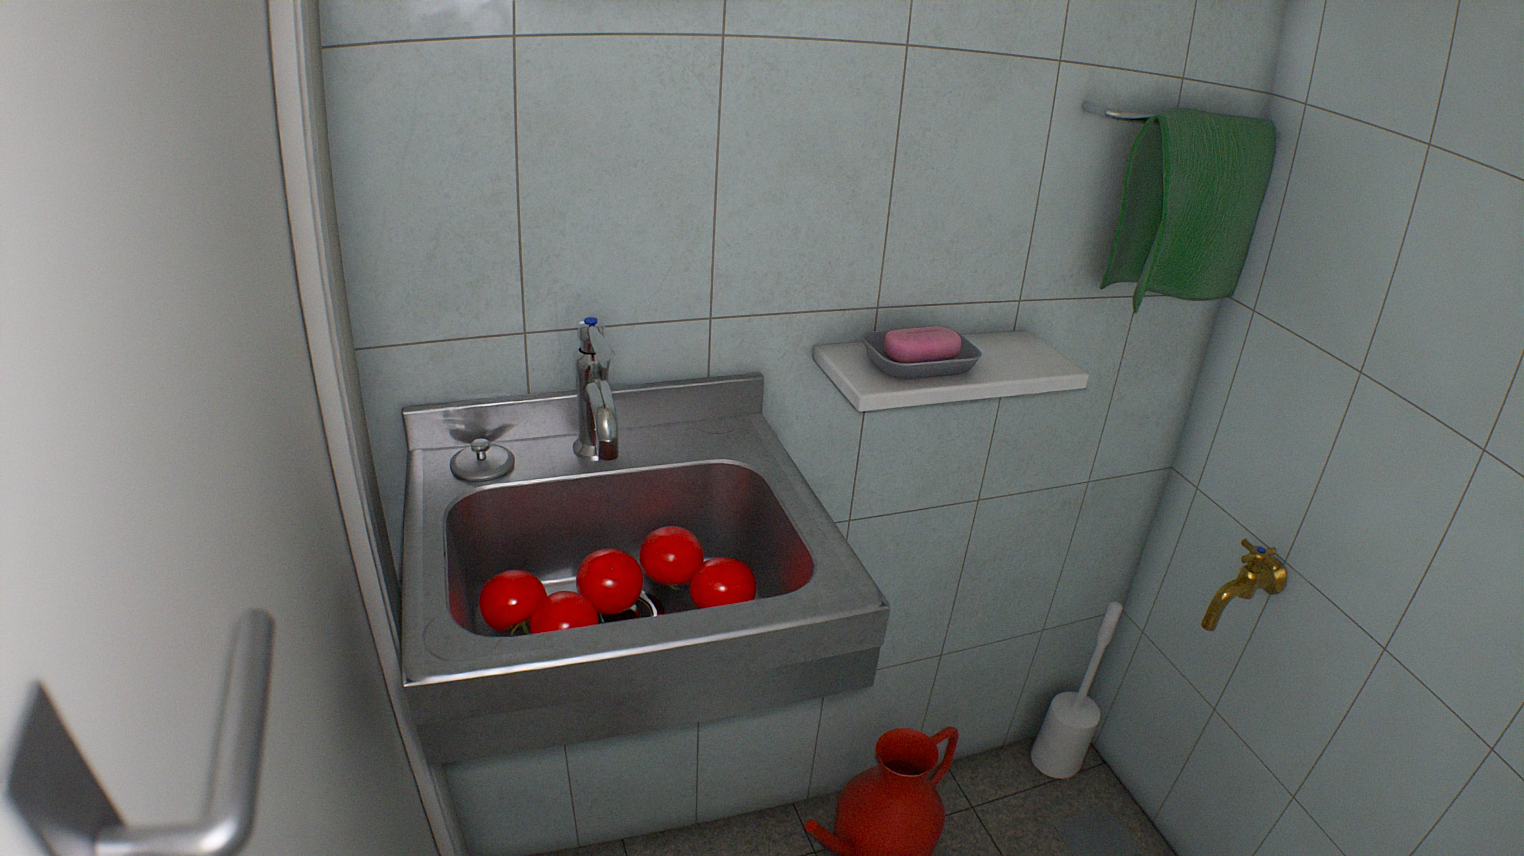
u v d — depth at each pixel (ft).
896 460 3.696
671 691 2.290
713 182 2.851
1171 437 4.231
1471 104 2.456
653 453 3.014
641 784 4.237
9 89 0.680
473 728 2.140
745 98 2.739
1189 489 4.232
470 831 4.042
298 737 1.687
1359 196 3.037
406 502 2.653
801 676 2.422
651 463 2.956
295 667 1.773
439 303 2.749
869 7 2.704
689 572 2.893
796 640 2.331
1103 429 4.028
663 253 2.920
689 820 4.515
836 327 3.280
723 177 2.853
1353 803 3.237
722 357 3.190
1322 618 3.436
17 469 0.707
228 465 1.480
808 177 2.947
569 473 2.869
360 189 2.485
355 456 2.591
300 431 2.151
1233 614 3.978
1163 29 3.066
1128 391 3.960
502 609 2.615
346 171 2.443
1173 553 4.383
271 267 1.942
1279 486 3.649
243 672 0.937
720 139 2.784
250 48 1.727
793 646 2.339
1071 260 3.476
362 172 2.462
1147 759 4.653
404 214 2.570
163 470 1.141
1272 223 3.510
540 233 2.749
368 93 2.354
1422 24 2.572
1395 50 2.721
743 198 2.912
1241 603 3.923
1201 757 4.220
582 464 2.923
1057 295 3.542
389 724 2.941
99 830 0.721
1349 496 3.266
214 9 1.428
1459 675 2.741
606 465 2.927
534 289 2.835
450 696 2.055
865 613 2.365
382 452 2.934
